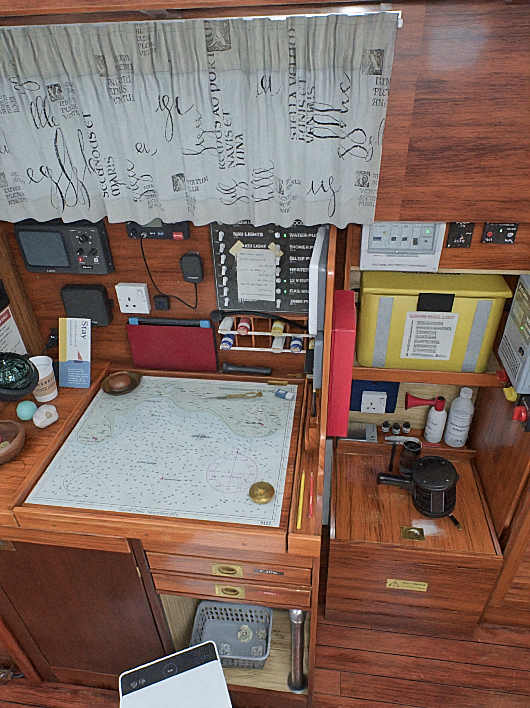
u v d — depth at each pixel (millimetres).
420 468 1562
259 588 1140
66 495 1129
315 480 1144
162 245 1325
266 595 1153
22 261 1413
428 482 1515
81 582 1236
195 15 871
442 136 927
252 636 1624
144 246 1334
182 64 846
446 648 1688
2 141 993
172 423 1324
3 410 1396
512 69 853
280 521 1052
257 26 807
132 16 885
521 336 1224
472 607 1619
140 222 1040
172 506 1093
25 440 1288
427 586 1585
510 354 1283
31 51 876
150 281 1394
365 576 1601
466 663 1648
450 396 1828
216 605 1619
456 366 1540
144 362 1526
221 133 914
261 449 1232
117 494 1127
